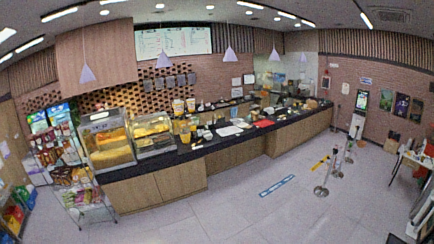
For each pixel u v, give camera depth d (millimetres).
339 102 4123
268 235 1748
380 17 1479
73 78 2335
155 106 4026
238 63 4796
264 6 2577
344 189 2158
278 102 3749
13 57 1393
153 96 3928
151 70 3709
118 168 1928
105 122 1703
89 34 2235
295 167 3056
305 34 4483
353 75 3456
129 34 2642
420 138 1684
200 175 2569
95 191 1841
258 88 6727
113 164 1894
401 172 1856
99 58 2502
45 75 2328
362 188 2014
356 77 3382
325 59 4177
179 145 2525
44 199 2000
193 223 2067
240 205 2343
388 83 2476
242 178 2967
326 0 1790
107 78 2704
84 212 1920
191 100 2789
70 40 2061
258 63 7088
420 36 1072
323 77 4383
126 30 2584
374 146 3094
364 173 2340
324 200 2083
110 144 2318
